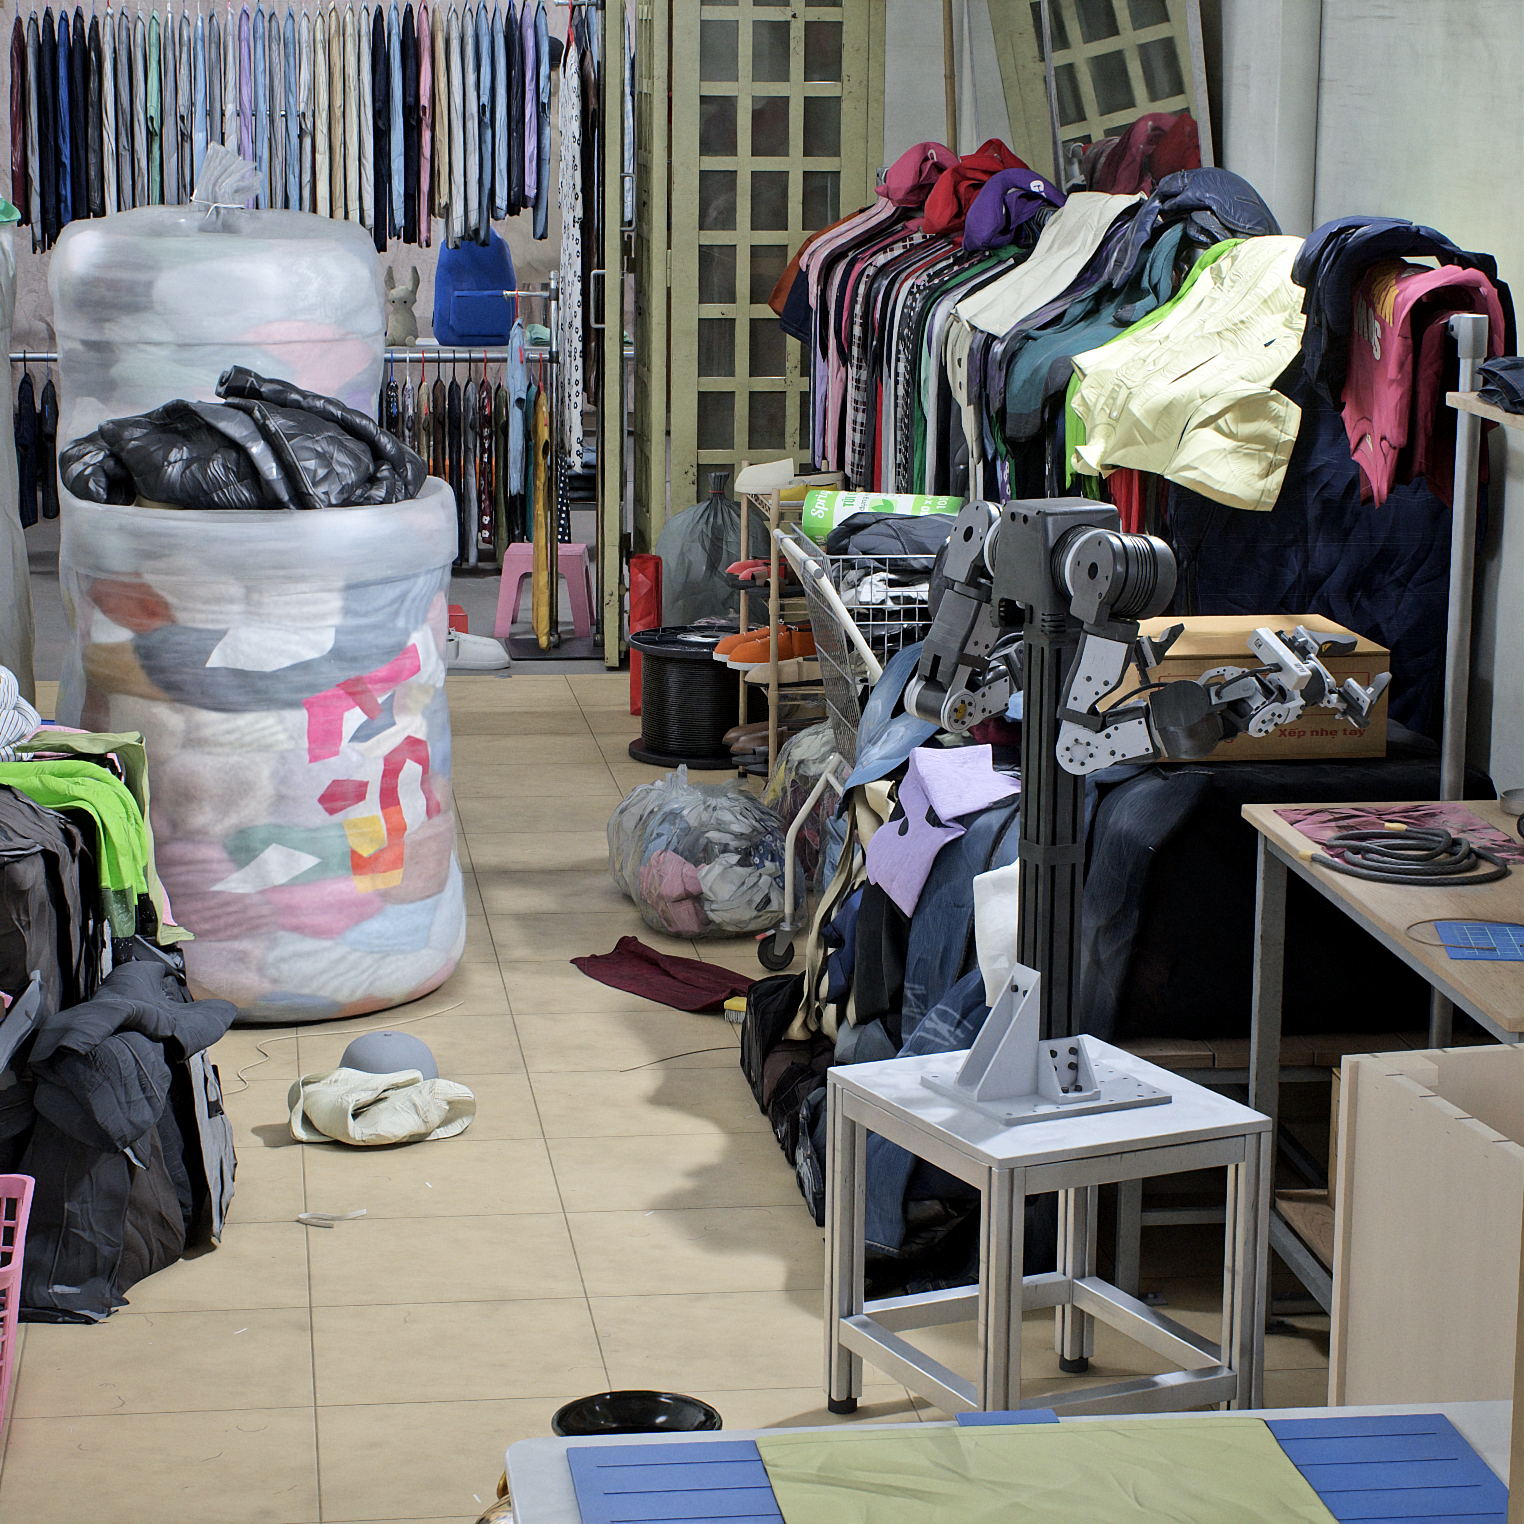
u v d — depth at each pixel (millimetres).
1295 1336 5415
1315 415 5955
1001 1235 4664
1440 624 6056
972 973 5584
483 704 10264
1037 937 4854
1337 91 6920
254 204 14557
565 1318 5454
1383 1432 3004
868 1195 5533
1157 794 5457
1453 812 5287
